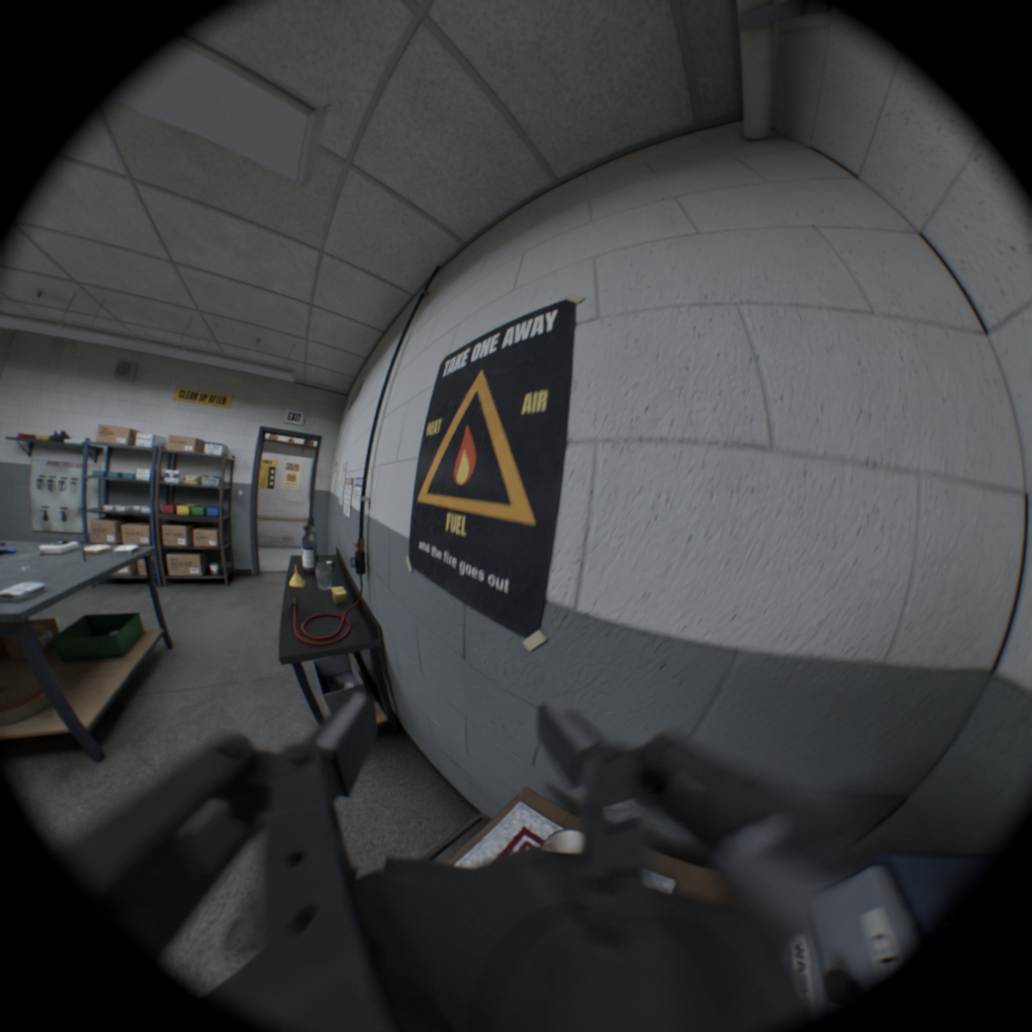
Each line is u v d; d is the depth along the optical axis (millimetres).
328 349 1421
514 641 334
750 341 142
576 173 259
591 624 262
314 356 1456
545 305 332
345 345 1443
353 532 1089
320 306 851
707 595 183
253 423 1474
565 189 304
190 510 761
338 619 774
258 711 393
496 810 345
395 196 295
